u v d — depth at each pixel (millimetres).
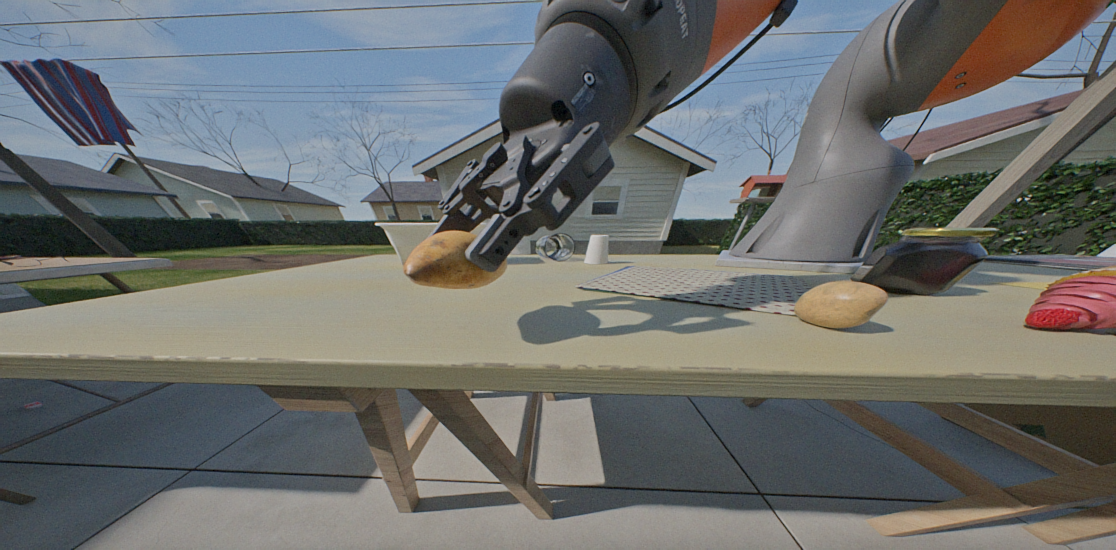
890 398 165
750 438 913
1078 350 175
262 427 971
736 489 736
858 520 658
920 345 184
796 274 452
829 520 658
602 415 1026
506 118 163
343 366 168
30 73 1148
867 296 184
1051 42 300
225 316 249
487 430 407
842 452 855
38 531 641
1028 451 617
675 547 604
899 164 402
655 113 177
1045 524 605
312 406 212
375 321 234
